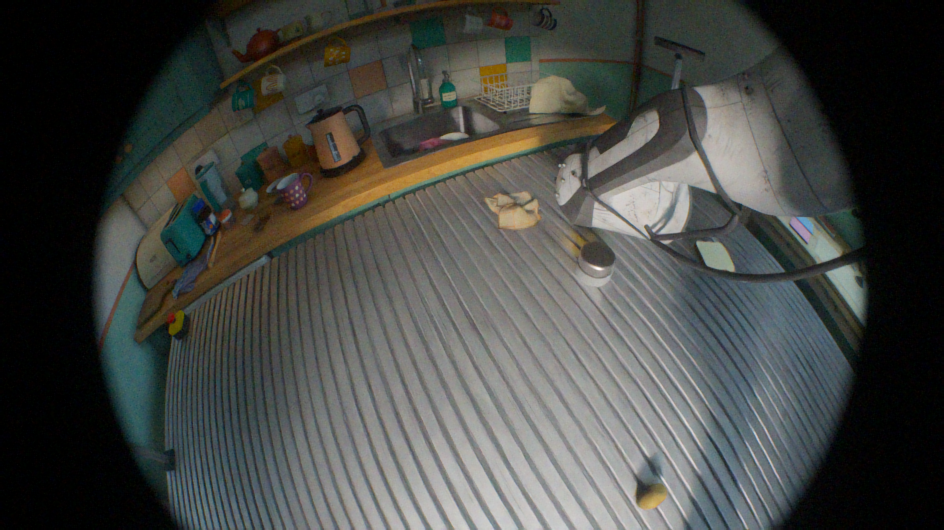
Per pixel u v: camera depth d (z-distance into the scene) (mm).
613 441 405
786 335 425
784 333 430
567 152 913
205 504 291
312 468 392
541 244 661
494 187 808
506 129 973
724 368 434
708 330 483
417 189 940
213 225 811
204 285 684
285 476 376
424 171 850
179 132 500
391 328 562
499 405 468
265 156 893
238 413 453
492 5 924
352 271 681
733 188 134
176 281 692
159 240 687
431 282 638
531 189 805
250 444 409
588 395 450
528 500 365
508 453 407
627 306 543
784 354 400
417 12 848
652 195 284
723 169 129
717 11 640
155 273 706
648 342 491
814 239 593
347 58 758
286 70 781
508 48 1136
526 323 545
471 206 764
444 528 335
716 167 133
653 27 1107
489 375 491
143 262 656
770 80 67
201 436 399
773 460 274
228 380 502
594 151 257
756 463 290
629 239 652
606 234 666
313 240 757
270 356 543
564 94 1047
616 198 289
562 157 898
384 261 673
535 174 836
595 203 291
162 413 586
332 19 713
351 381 511
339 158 862
